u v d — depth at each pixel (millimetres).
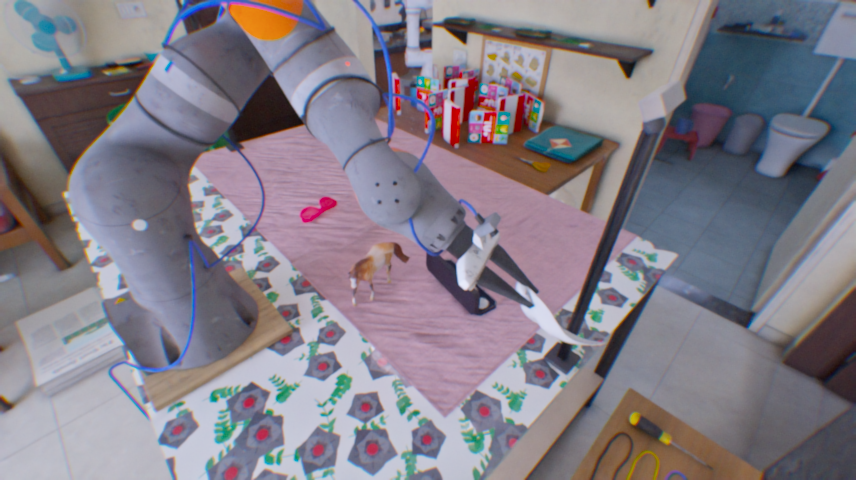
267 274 1067
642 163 544
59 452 1504
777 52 3345
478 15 2325
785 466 829
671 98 485
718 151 3750
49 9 2318
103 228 596
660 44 1748
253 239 1190
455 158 1644
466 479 667
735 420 1635
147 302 734
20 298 2138
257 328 902
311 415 753
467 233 643
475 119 1948
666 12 1682
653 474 958
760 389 1750
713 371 1821
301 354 864
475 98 2538
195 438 717
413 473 674
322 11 3367
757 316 1966
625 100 1954
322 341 892
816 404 1696
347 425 739
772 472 868
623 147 2063
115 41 2590
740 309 2132
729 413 1659
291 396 784
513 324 936
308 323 933
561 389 805
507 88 2126
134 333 751
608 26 1863
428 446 710
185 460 686
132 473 1449
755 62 3472
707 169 3449
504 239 1202
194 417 748
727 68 3626
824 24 3088
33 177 2606
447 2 2438
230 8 560
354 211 1316
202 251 738
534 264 1111
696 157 3639
